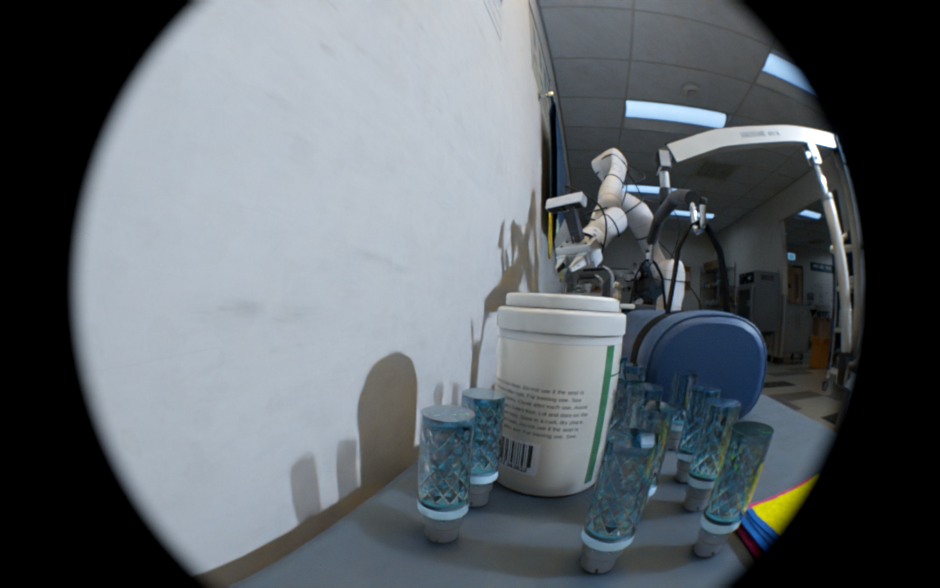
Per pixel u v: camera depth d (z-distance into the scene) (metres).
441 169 0.450
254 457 0.176
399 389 0.373
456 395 0.556
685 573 0.113
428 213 0.422
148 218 0.108
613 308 0.261
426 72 0.379
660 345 0.392
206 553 0.109
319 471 0.239
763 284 3.727
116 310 0.091
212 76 0.124
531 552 0.169
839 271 0.460
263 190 0.185
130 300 0.101
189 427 0.131
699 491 0.181
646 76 2.200
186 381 0.134
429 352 0.447
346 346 0.281
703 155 0.636
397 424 0.369
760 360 0.334
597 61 2.180
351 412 0.287
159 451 0.106
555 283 2.514
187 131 0.121
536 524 0.203
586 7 1.586
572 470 0.241
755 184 3.550
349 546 0.159
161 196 0.114
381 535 0.178
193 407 0.136
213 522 0.127
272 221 0.196
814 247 5.403
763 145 0.571
